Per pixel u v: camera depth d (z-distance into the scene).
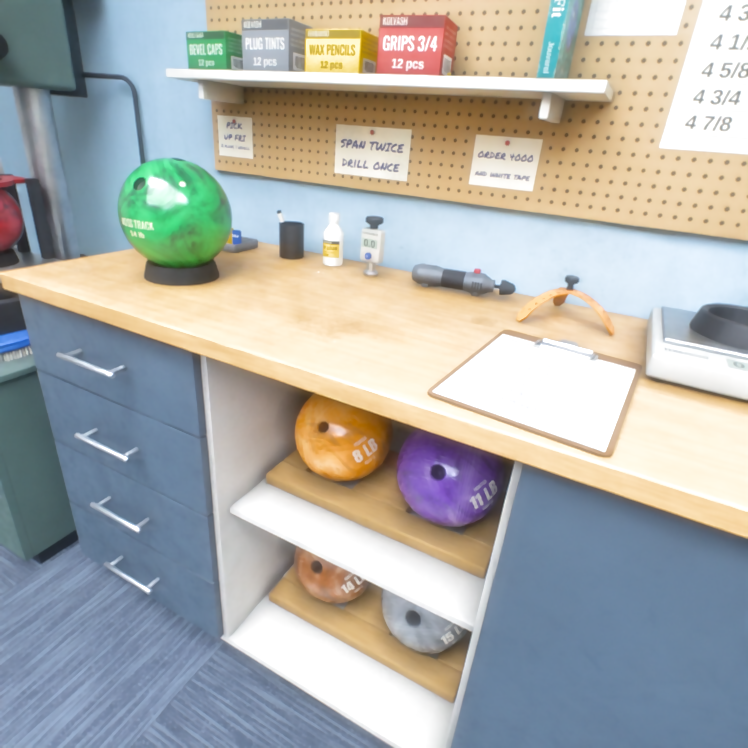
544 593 0.658
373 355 0.748
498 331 0.885
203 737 1.062
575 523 0.599
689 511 0.508
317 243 1.349
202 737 1.062
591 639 0.649
